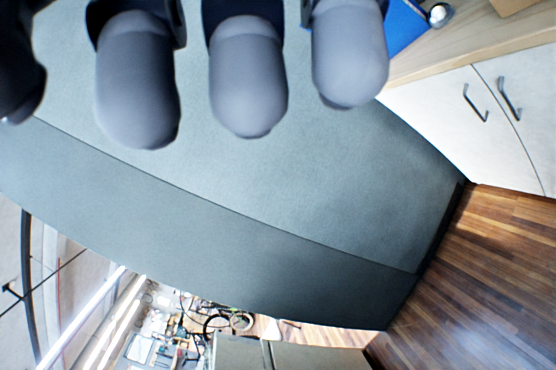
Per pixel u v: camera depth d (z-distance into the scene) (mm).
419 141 859
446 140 678
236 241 776
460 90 402
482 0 257
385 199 869
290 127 743
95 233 665
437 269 937
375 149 820
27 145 544
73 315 3755
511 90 287
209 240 757
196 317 7094
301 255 836
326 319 931
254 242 790
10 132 511
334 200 821
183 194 712
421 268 994
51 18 471
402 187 878
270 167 754
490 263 679
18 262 1857
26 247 1607
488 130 458
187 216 727
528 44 178
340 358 932
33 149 554
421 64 425
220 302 809
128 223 688
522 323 437
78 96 571
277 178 765
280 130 738
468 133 542
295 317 892
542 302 403
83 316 4344
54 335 2654
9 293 1657
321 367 832
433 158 891
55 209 613
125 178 662
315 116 752
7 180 536
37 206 591
